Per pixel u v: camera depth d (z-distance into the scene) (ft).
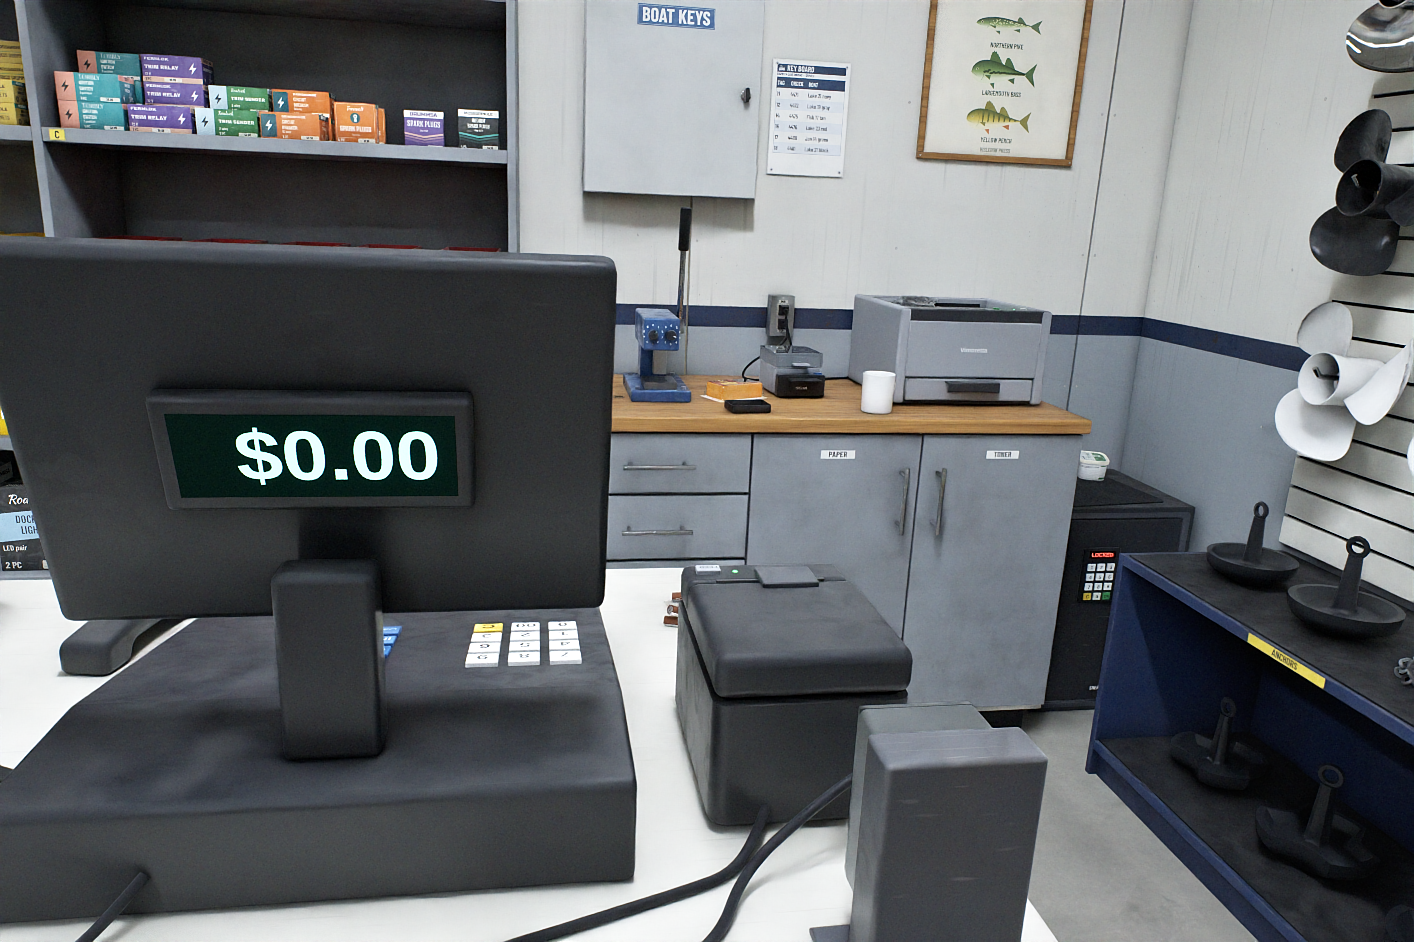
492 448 2.015
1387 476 7.044
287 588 1.923
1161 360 9.705
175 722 2.159
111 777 1.950
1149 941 6.412
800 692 2.191
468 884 2.013
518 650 2.664
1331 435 7.203
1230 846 6.872
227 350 1.836
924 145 9.176
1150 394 9.881
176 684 2.367
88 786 1.917
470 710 2.262
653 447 7.526
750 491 7.755
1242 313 8.588
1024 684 8.633
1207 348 9.038
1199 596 6.975
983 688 8.576
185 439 1.853
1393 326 6.992
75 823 1.845
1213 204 8.953
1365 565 7.234
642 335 8.026
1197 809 7.293
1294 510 7.912
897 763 1.662
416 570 2.132
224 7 7.784
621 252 9.002
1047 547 8.306
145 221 8.285
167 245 1.759
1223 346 8.827
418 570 2.133
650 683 2.950
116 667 2.878
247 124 7.185
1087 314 9.893
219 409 1.835
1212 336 8.970
